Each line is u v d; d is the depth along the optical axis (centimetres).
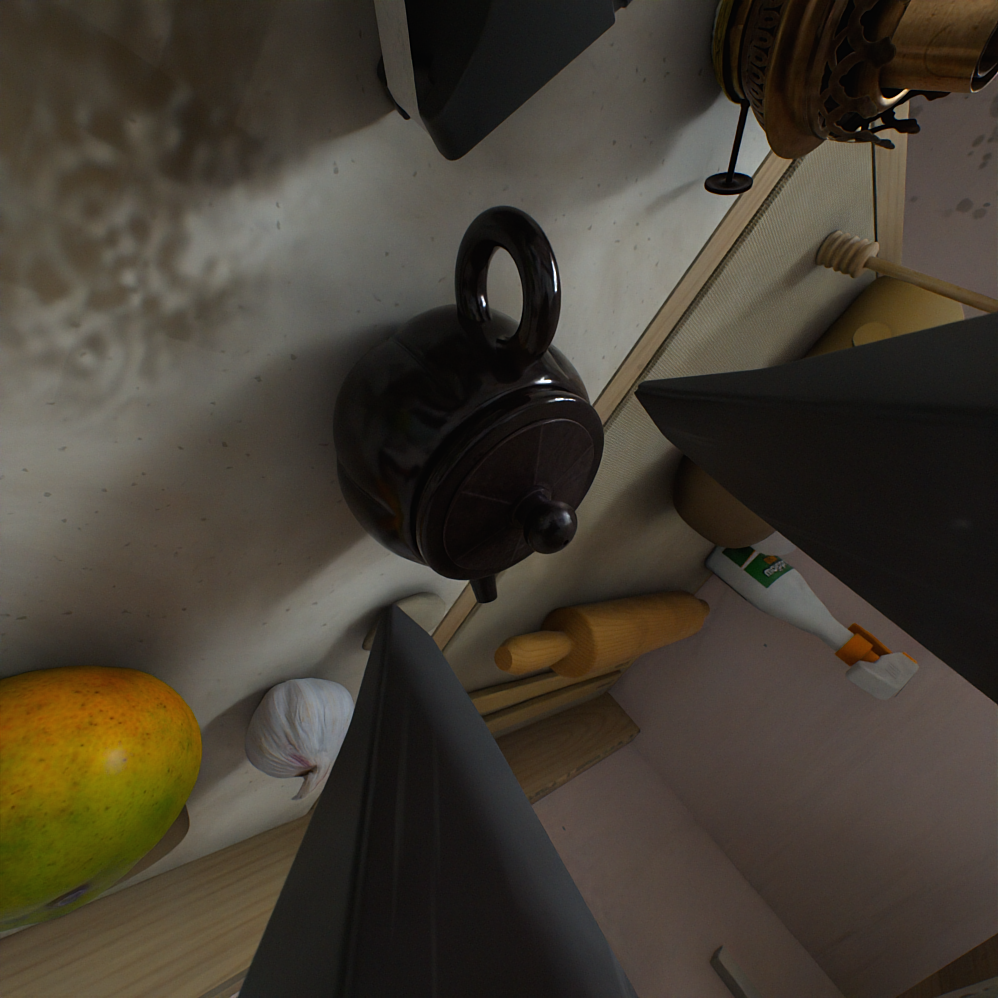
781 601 55.7
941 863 54.8
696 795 70.8
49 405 12.3
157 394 13.6
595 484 32.1
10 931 24.5
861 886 58.7
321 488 18.9
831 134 16.8
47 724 13.8
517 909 6.1
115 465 14.0
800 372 5.8
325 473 18.6
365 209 13.8
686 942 52.1
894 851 57.3
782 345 36.0
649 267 22.3
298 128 11.8
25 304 10.9
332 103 11.9
